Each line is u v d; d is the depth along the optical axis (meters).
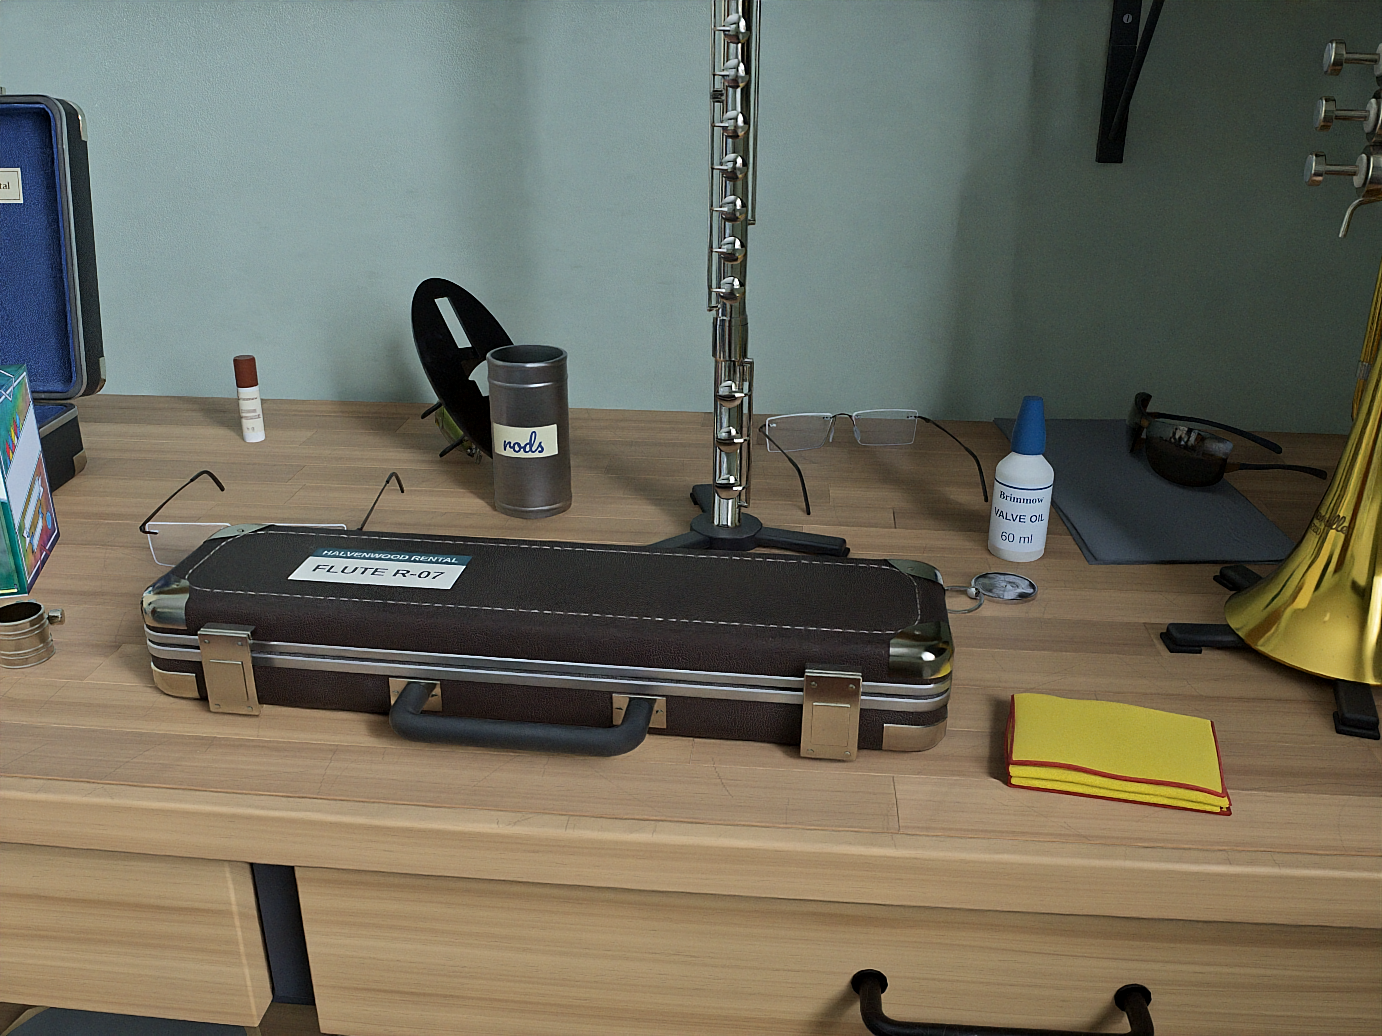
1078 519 0.830
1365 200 0.624
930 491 0.888
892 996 0.555
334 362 1.097
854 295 1.033
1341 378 1.022
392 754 0.564
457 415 0.874
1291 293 0.999
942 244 1.010
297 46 0.994
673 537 0.778
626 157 1.006
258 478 0.905
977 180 0.988
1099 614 0.703
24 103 0.866
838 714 0.545
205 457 0.948
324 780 0.544
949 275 1.019
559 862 0.517
